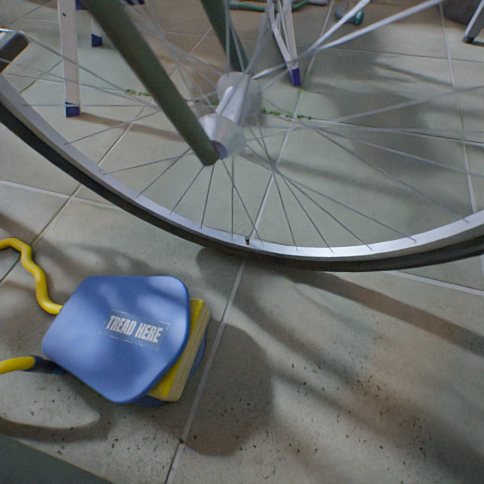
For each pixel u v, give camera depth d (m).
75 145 0.763
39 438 0.407
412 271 0.529
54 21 1.227
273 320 0.488
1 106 0.332
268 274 0.536
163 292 0.433
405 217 0.596
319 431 0.401
